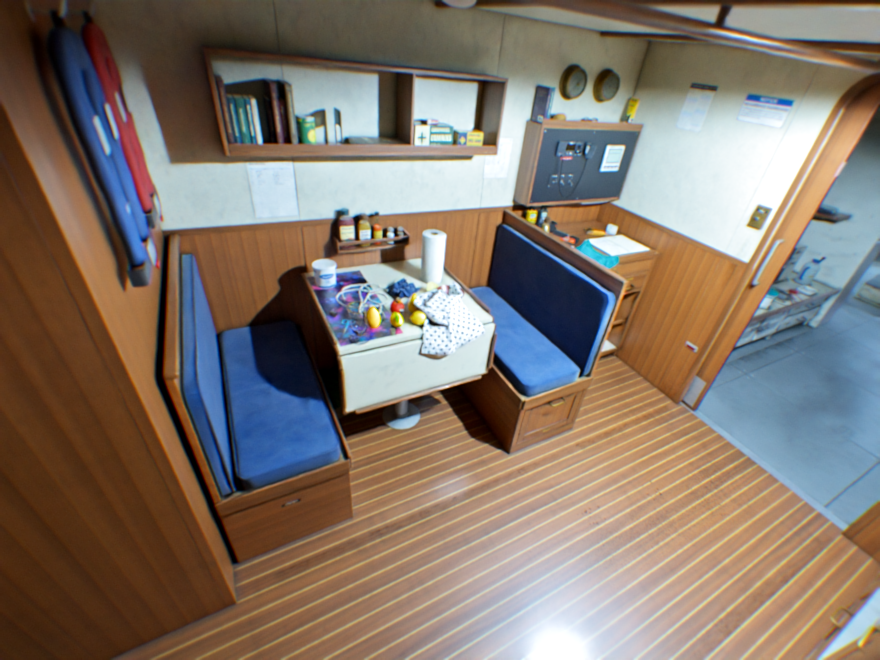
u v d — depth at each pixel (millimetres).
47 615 1140
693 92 2251
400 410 2321
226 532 1656
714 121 2189
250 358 1949
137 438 983
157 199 1410
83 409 886
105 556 1126
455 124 2119
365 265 2305
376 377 1800
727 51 2072
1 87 602
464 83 2028
